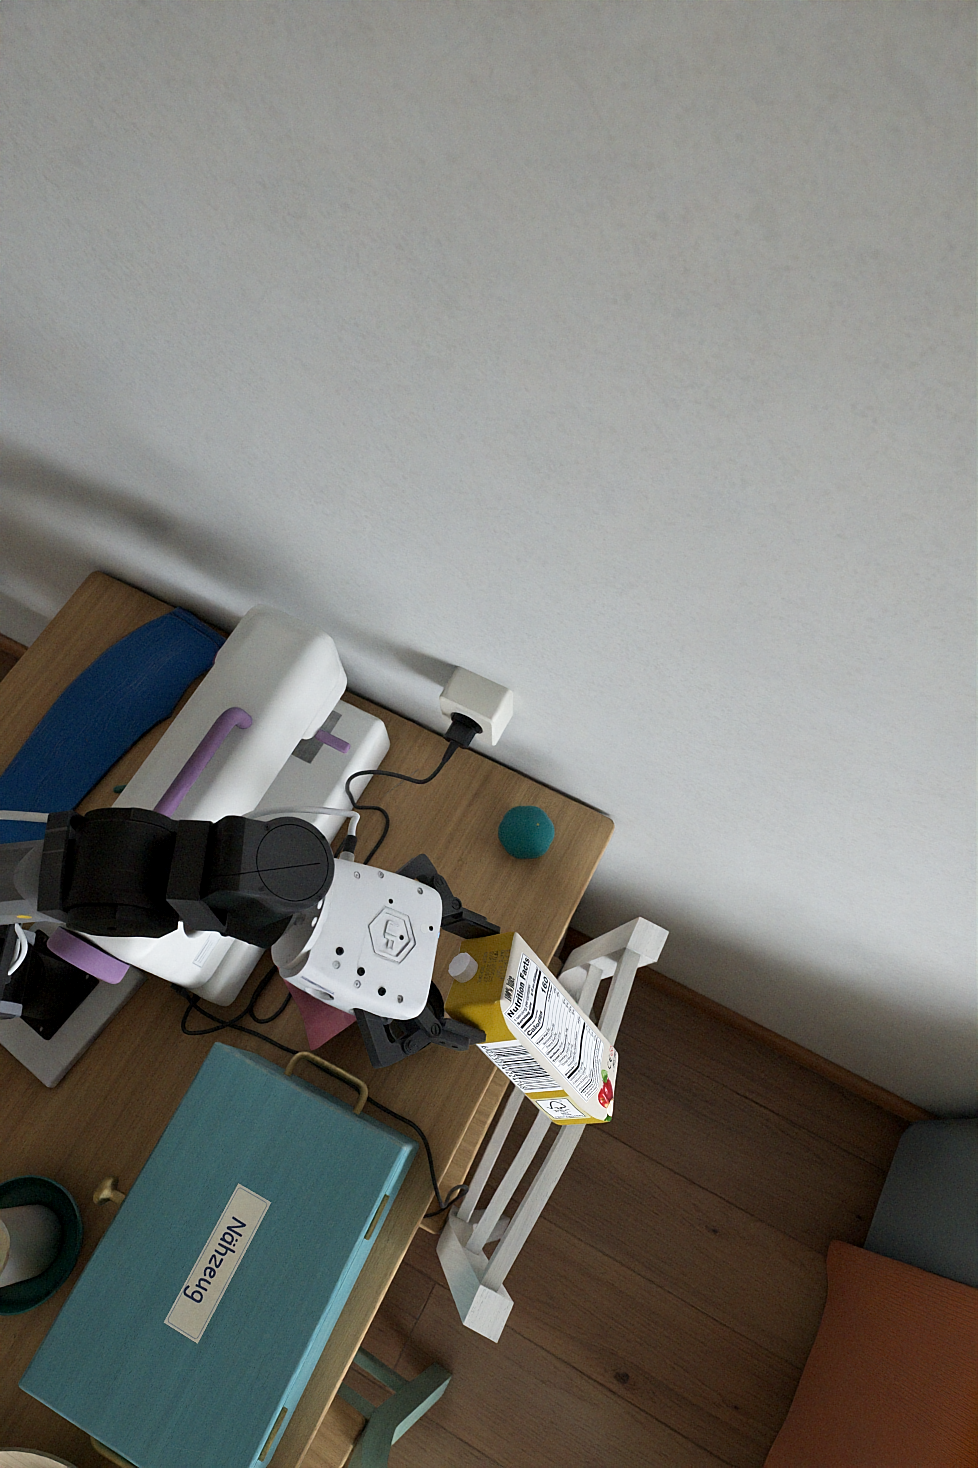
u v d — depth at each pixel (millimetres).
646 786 993
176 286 644
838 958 1162
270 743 871
